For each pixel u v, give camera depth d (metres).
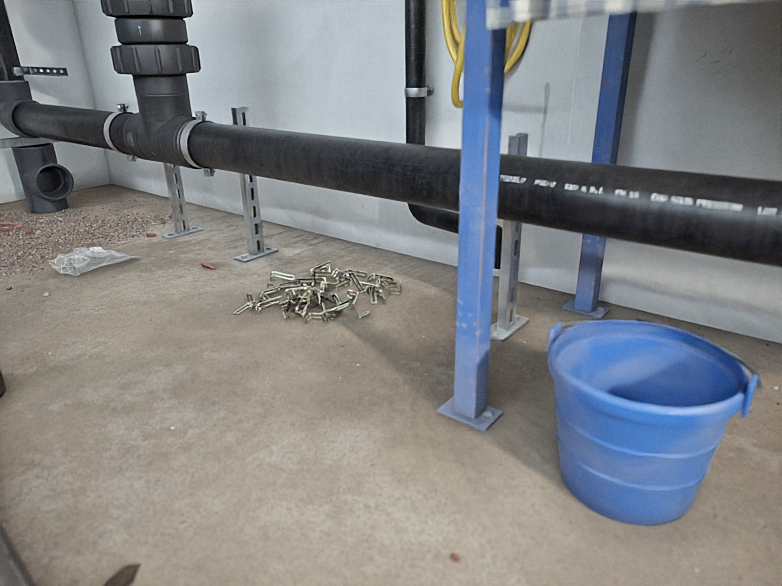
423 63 1.384
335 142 1.169
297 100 1.757
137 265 1.627
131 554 0.700
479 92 0.744
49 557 0.699
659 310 1.287
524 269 1.461
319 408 0.972
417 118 1.424
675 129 1.156
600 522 0.735
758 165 1.091
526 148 1.099
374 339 1.198
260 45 1.779
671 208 0.796
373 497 0.780
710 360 0.767
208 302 1.384
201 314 1.323
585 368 0.840
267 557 0.692
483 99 0.743
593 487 0.734
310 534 0.723
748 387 0.652
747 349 1.141
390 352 1.146
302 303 1.335
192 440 0.899
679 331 0.802
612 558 0.685
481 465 0.836
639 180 0.829
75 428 0.933
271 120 1.854
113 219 2.059
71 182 2.137
